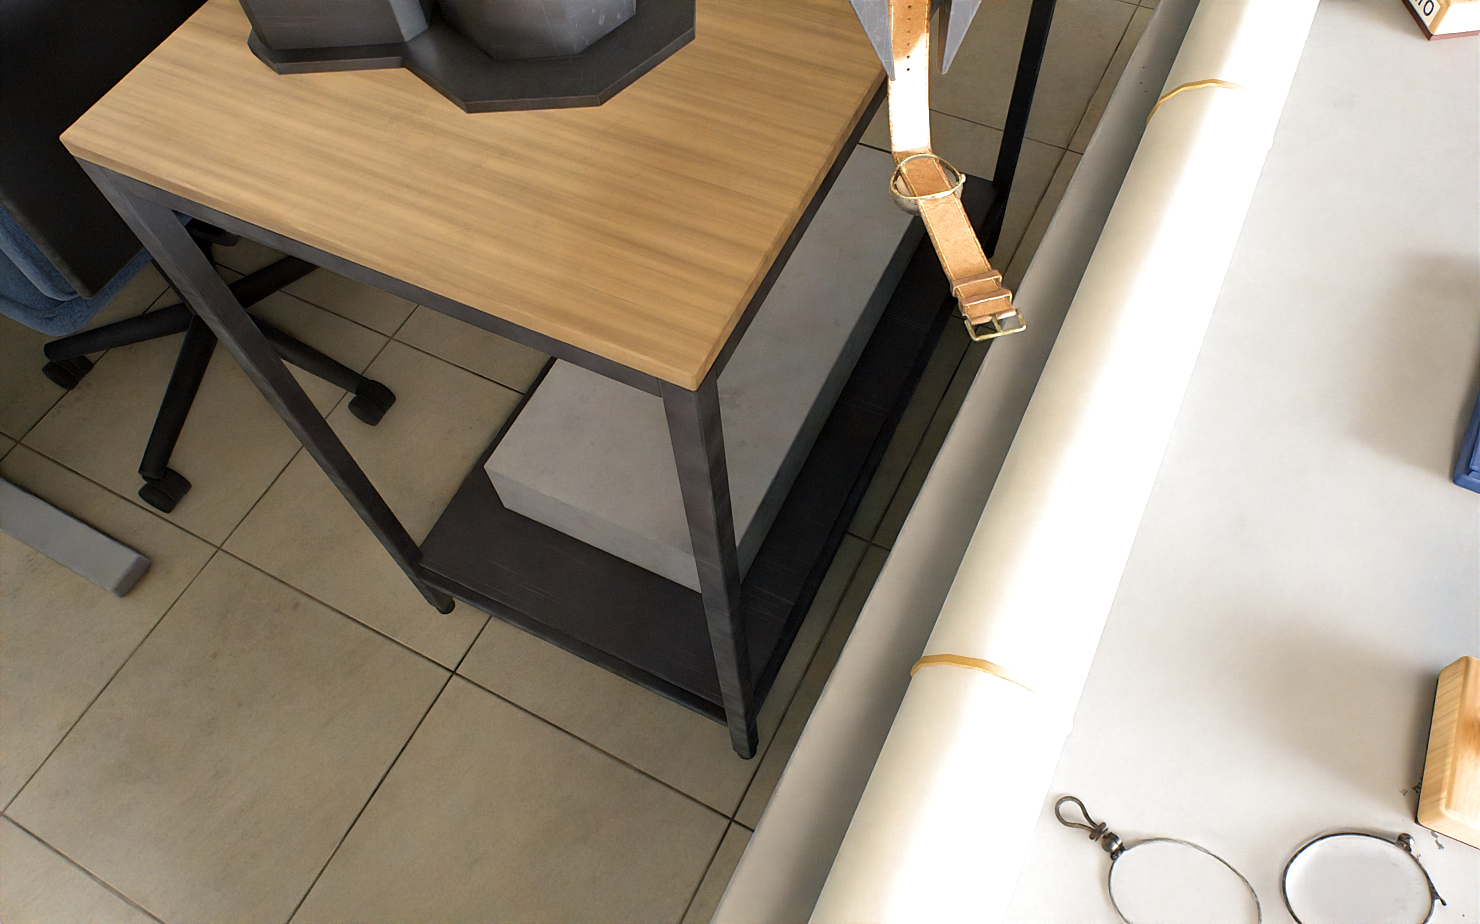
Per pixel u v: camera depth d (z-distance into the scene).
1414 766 0.362
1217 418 0.437
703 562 0.766
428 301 0.622
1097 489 0.367
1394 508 0.412
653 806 1.230
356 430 1.528
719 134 0.636
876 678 0.390
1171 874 0.350
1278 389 0.442
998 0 1.919
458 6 0.659
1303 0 0.497
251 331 0.859
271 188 0.637
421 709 1.308
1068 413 0.385
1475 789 0.337
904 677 0.390
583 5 0.648
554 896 1.187
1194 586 0.401
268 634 1.373
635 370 0.574
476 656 1.339
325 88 0.681
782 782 0.374
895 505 1.410
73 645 1.383
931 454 1.446
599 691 1.305
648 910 1.173
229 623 1.385
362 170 0.640
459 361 1.579
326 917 1.191
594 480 1.170
